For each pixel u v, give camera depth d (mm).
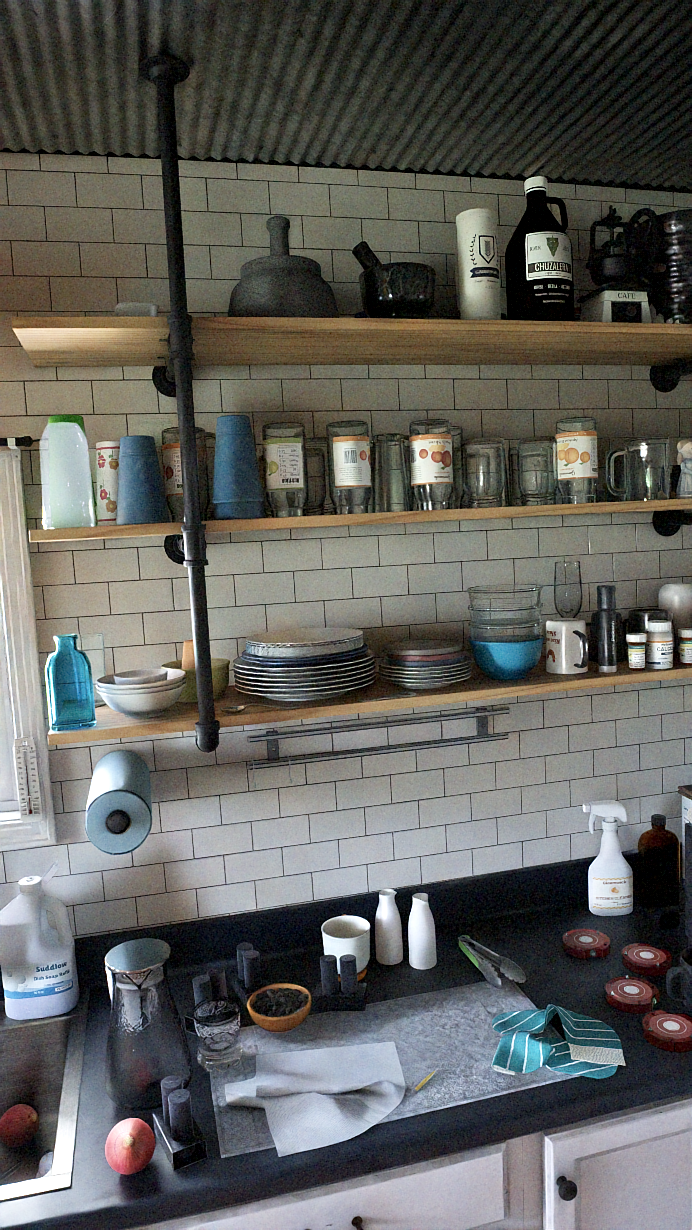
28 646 1589
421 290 1465
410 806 1827
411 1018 1496
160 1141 1208
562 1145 1266
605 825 1847
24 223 1533
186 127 1466
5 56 1210
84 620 1625
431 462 1471
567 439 1548
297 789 1761
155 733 1380
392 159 1639
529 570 1846
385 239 1701
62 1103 1306
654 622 1636
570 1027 1429
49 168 1535
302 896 1785
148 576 1647
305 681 1486
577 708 1906
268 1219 1157
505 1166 1251
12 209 1526
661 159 1693
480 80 1358
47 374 1567
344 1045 1426
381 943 1695
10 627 1582
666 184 1827
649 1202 1329
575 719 1908
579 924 1822
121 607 1640
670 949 1690
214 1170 1155
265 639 1620
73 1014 1562
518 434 1811
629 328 1524
